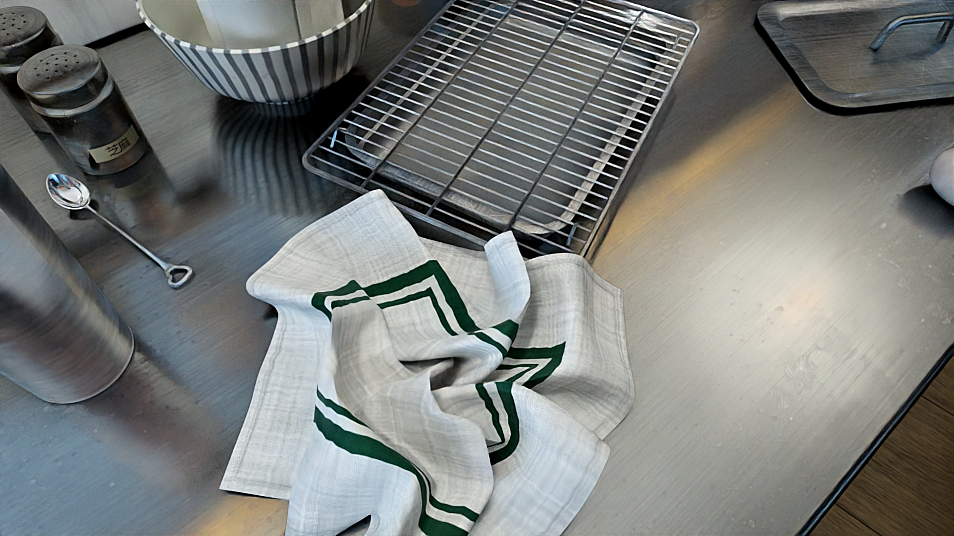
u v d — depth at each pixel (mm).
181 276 442
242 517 350
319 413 345
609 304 425
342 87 561
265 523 348
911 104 561
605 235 469
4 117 531
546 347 395
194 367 402
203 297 432
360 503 331
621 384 383
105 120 462
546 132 530
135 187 489
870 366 410
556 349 387
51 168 499
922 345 420
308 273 422
